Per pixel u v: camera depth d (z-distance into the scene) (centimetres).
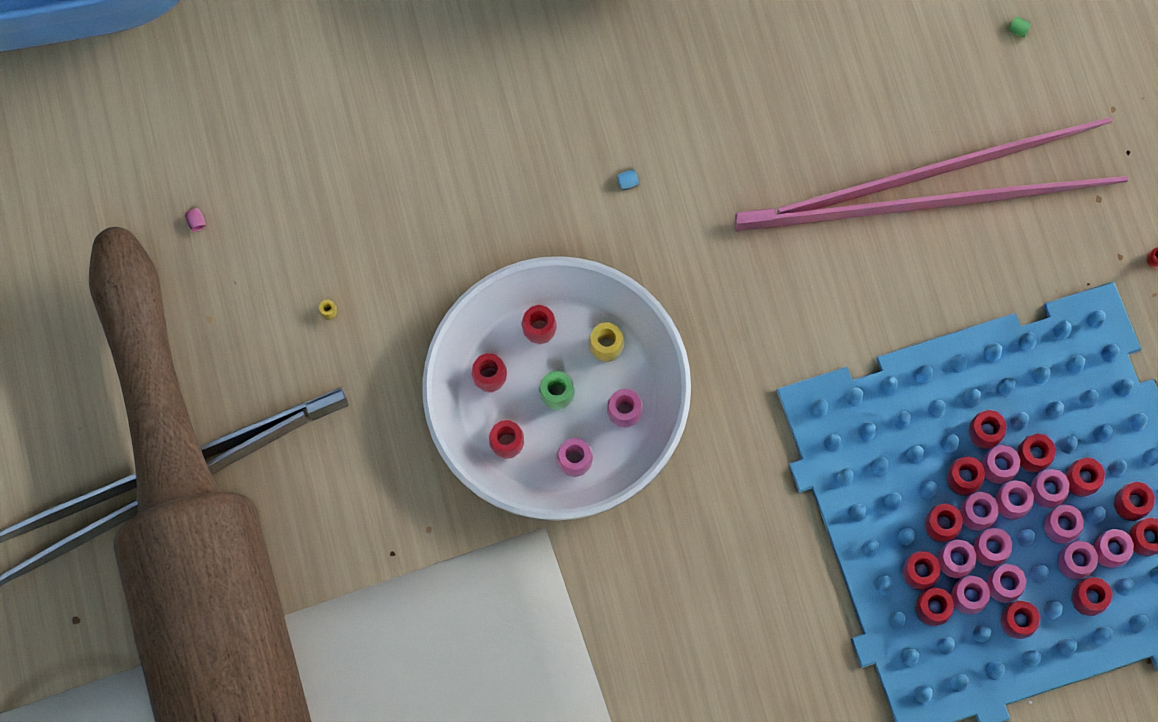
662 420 57.9
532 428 58.3
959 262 59.8
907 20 61.7
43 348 59.4
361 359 59.2
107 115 61.2
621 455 58.1
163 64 61.6
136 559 54.4
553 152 60.8
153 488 55.4
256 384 59.1
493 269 59.9
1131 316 59.3
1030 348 58.6
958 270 59.7
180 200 60.5
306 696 56.8
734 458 58.4
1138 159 60.5
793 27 61.7
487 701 56.7
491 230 60.2
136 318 56.8
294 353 59.3
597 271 58.3
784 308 59.5
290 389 59.0
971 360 58.7
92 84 61.5
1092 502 57.6
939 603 56.4
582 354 58.9
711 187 60.4
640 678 56.8
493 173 60.6
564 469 57.2
